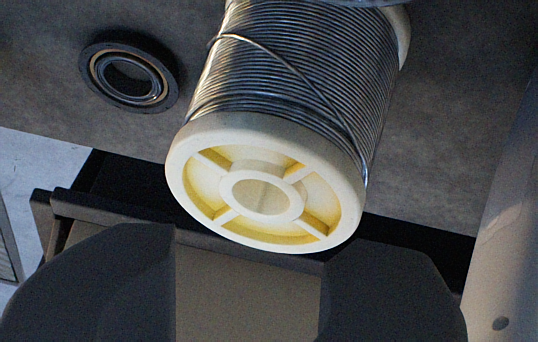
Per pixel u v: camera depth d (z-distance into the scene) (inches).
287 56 12.70
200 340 23.46
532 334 11.56
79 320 8.15
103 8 15.19
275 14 13.02
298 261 23.61
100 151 25.55
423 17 13.87
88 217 24.28
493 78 14.43
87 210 24.06
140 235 9.85
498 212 12.75
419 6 13.74
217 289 23.85
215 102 12.78
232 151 12.80
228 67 12.90
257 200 13.51
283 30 12.88
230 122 12.34
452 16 13.74
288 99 12.48
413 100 15.15
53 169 69.07
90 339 7.95
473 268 12.70
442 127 15.45
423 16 13.86
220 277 23.94
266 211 13.45
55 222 24.59
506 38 13.81
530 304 11.70
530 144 12.87
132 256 9.29
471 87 14.67
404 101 15.21
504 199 12.73
